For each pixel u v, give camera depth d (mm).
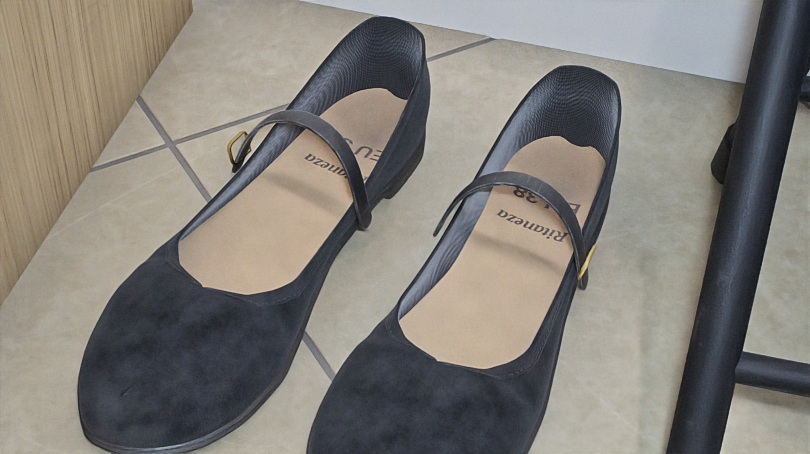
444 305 544
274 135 585
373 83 640
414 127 595
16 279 552
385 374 485
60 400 507
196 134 635
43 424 498
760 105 410
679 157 642
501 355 527
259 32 702
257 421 505
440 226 551
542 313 542
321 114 624
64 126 568
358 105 635
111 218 586
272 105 655
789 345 552
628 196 618
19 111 520
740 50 678
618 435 510
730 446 509
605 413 518
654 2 670
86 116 591
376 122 629
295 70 678
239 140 632
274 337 508
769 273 584
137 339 495
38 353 524
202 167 616
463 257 561
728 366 425
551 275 557
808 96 535
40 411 503
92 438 485
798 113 675
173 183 606
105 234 578
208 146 628
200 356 491
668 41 685
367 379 486
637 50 694
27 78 521
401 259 577
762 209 415
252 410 504
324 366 529
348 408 480
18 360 521
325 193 589
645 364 539
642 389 528
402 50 620
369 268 572
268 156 593
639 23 682
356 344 538
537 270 560
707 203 618
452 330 536
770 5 407
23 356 523
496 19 703
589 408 519
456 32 713
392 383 482
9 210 530
